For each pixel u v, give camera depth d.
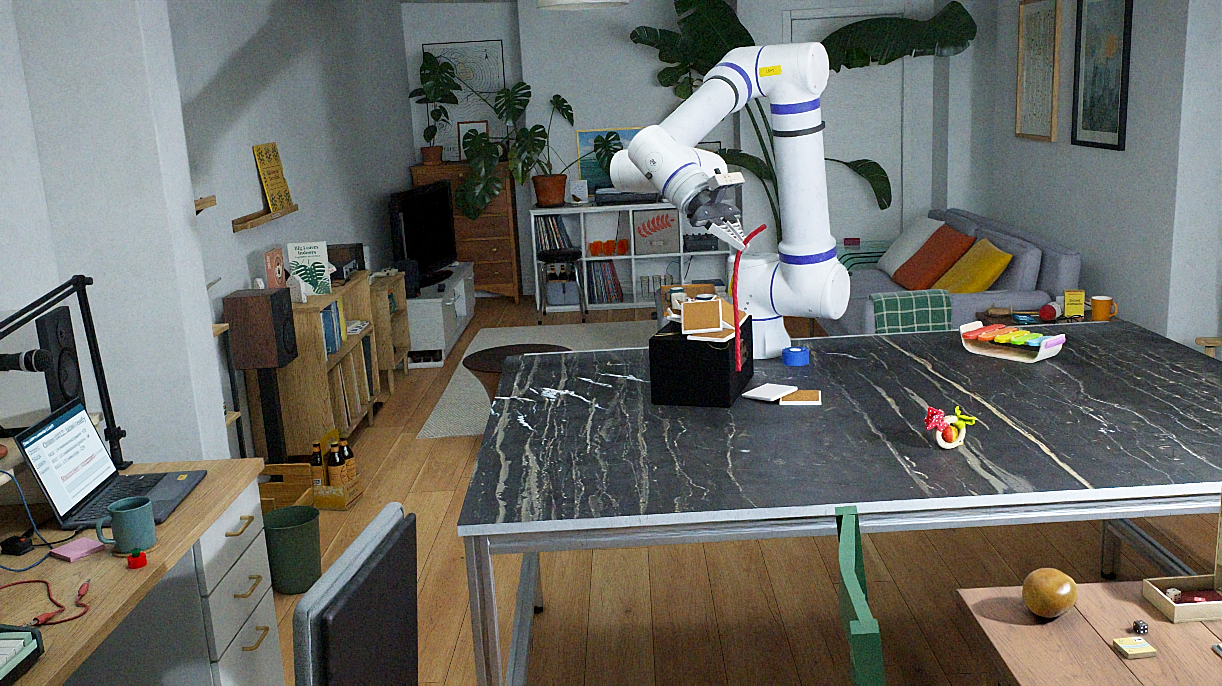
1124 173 4.700
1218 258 4.321
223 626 2.470
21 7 2.950
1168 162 4.314
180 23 4.076
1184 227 4.294
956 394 2.642
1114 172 4.795
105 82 2.994
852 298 5.770
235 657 2.532
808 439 2.375
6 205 2.875
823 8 7.401
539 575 3.378
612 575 3.642
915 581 3.480
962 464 2.175
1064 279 4.739
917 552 3.688
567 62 7.959
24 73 2.991
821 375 2.874
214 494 2.496
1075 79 5.097
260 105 4.930
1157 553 3.088
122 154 3.038
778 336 3.090
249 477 2.636
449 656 3.175
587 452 2.370
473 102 8.357
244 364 4.256
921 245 6.049
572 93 8.010
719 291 7.953
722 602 3.411
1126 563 3.524
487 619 2.062
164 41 3.106
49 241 3.079
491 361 4.740
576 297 7.971
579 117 8.049
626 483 2.172
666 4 7.857
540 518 2.019
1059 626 1.707
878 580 3.501
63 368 2.592
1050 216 5.547
